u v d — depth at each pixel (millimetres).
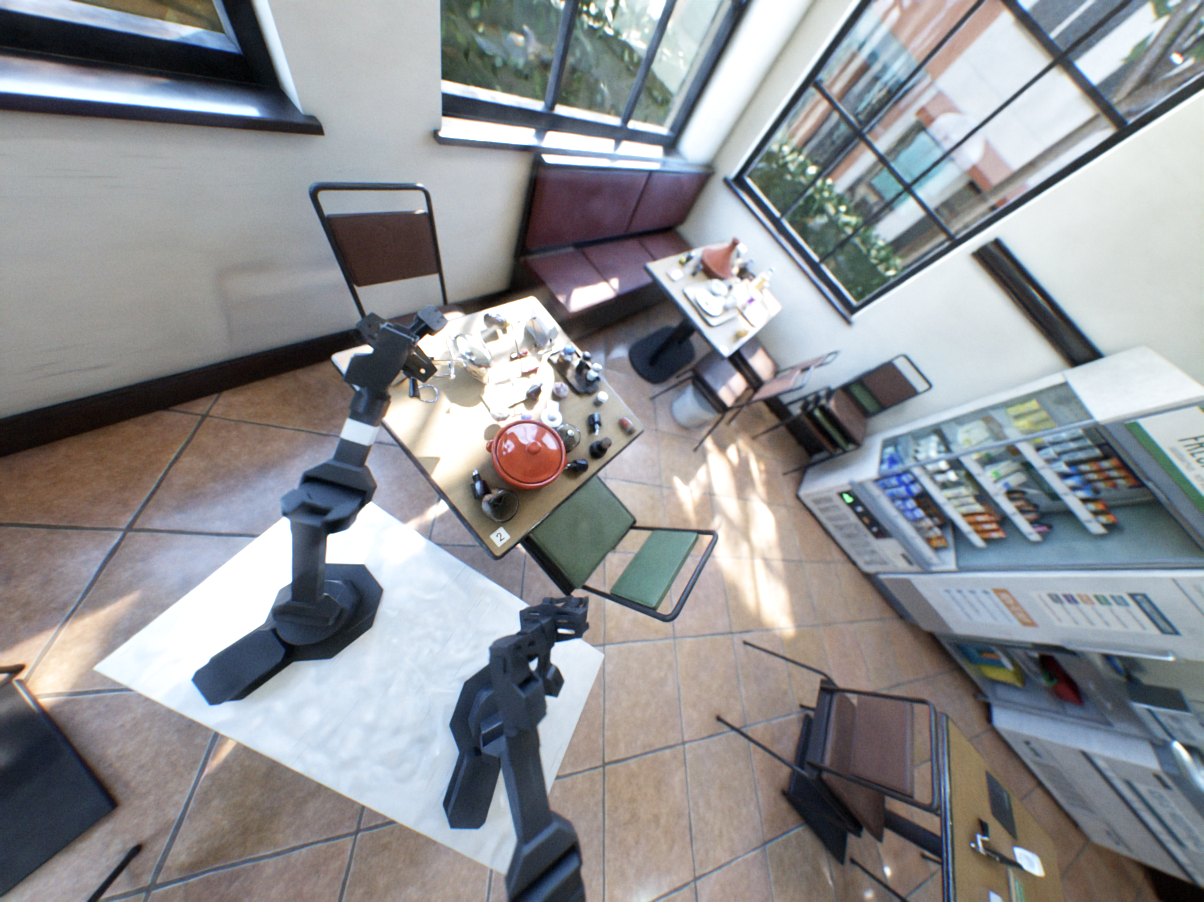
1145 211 1427
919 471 2123
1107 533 1789
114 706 855
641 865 1228
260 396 1277
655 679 1538
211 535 1064
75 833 752
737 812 1465
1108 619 1745
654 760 1395
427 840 1009
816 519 2689
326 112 823
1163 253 1450
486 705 704
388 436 1433
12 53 561
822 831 1588
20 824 728
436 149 1064
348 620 673
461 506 806
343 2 704
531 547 1125
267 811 897
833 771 1207
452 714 731
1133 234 1472
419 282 1460
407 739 683
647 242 2415
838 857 1571
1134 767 2052
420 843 1000
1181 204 1369
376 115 893
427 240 1106
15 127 576
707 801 1426
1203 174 1311
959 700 2580
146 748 852
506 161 1266
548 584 1490
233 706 597
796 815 1585
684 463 2234
